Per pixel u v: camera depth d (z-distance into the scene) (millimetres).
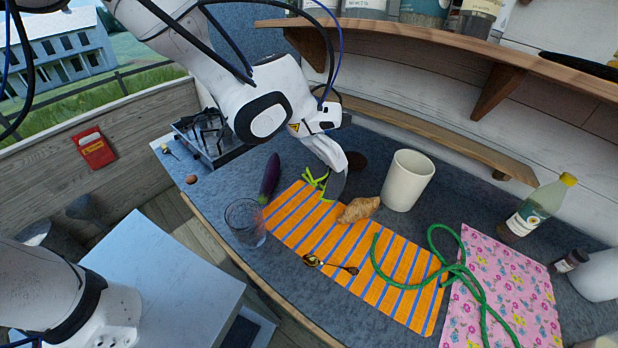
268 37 755
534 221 326
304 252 420
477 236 433
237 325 732
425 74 479
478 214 495
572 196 317
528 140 360
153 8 101
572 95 247
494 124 410
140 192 1485
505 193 452
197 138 950
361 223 484
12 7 69
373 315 310
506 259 366
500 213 487
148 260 360
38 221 745
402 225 479
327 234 458
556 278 299
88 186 1065
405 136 630
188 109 1591
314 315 314
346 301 335
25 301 104
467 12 212
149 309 279
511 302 283
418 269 377
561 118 282
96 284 207
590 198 282
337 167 416
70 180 938
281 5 187
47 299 127
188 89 1501
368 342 271
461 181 546
